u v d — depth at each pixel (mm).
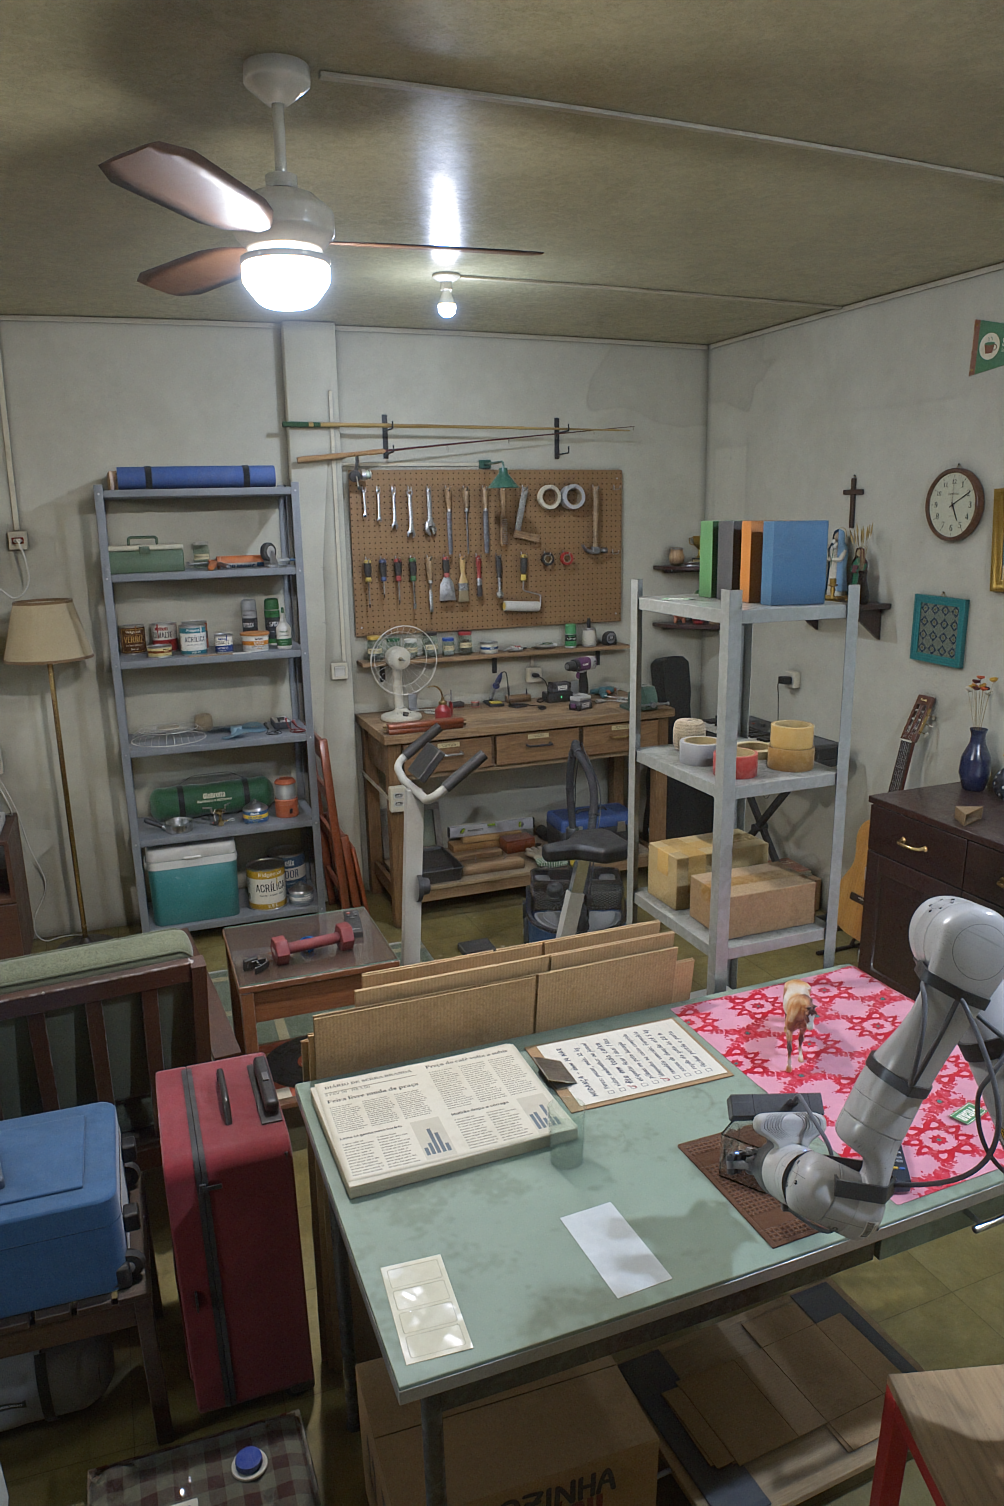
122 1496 1708
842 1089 1701
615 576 4893
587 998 1939
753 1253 1324
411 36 1636
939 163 2264
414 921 2918
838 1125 1063
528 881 4542
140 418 3978
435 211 2628
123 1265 1788
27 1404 1848
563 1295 1259
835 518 4110
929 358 3533
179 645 4232
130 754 3914
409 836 2852
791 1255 1317
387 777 4197
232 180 1501
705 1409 1829
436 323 4188
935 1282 2253
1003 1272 2272
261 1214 1840
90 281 3264
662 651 5109
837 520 4100
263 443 4175
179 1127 1876
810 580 2010
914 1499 1729
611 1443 1544
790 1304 2079
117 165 1361
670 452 4878
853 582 3926
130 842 4337
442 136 2095
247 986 2571
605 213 2670
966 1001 1005
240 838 4515
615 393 4705
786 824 4654
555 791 5059
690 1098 1691
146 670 4204
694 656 5186
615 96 1899
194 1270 1815
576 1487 1517
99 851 4296
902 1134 1035
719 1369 1920
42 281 3232
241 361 4070
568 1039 1888
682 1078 1745
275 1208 1848
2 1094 2175
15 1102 2204
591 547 4767
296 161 2221
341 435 4286
